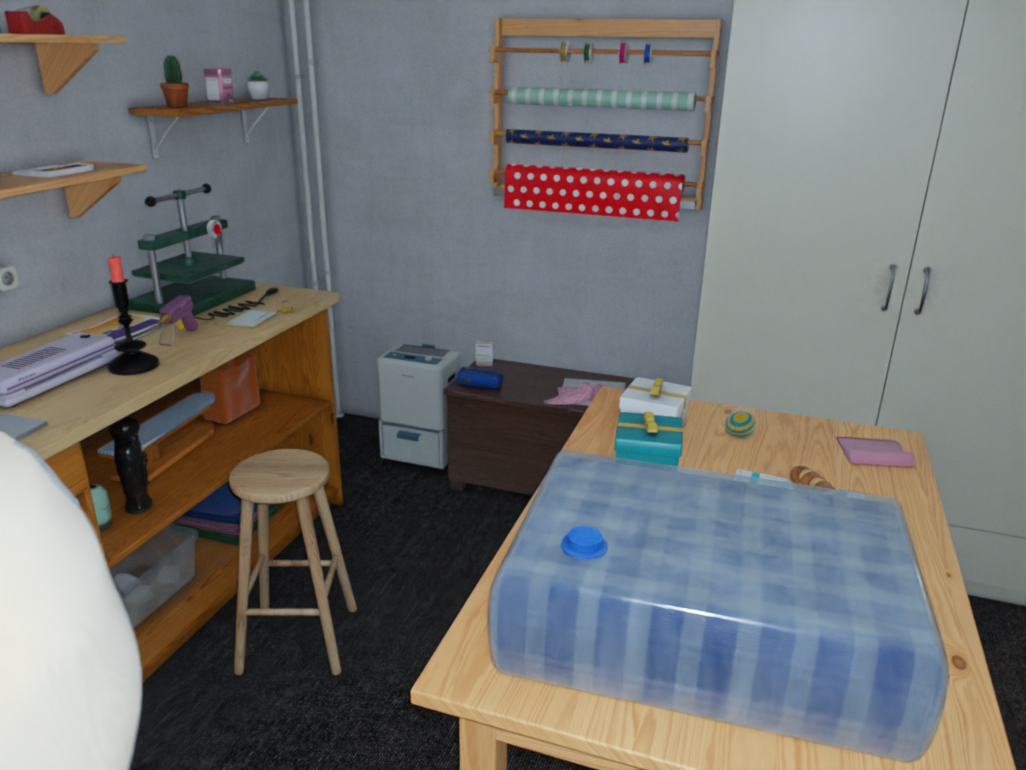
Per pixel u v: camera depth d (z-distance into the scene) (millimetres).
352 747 2135
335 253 3718
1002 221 2278
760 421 2007
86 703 456
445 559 2914
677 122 3015
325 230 3645
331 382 3034
